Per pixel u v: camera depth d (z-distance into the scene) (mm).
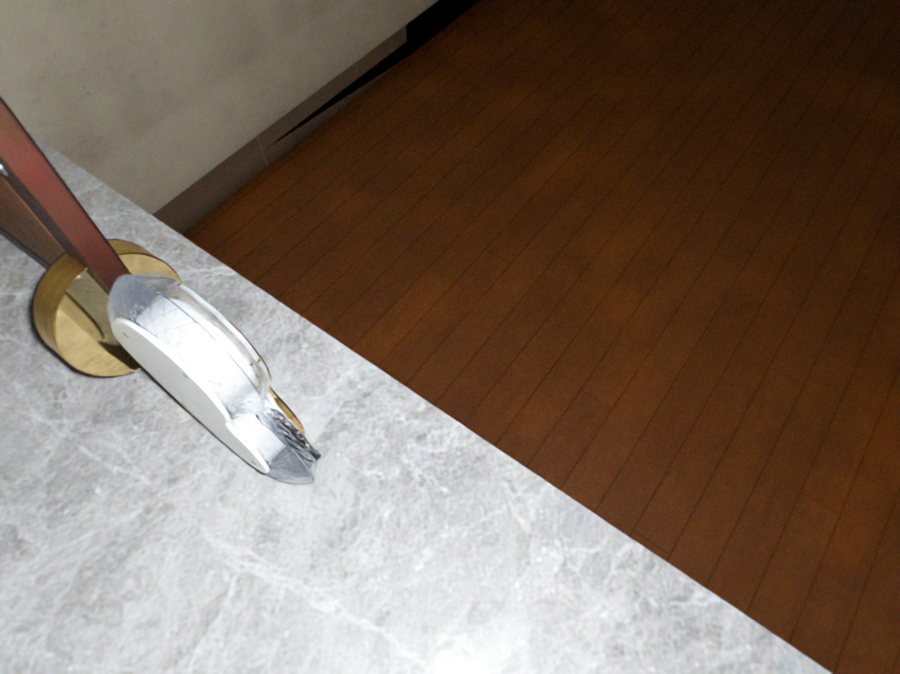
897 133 1681
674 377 1285
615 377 1286
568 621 390
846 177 1593
